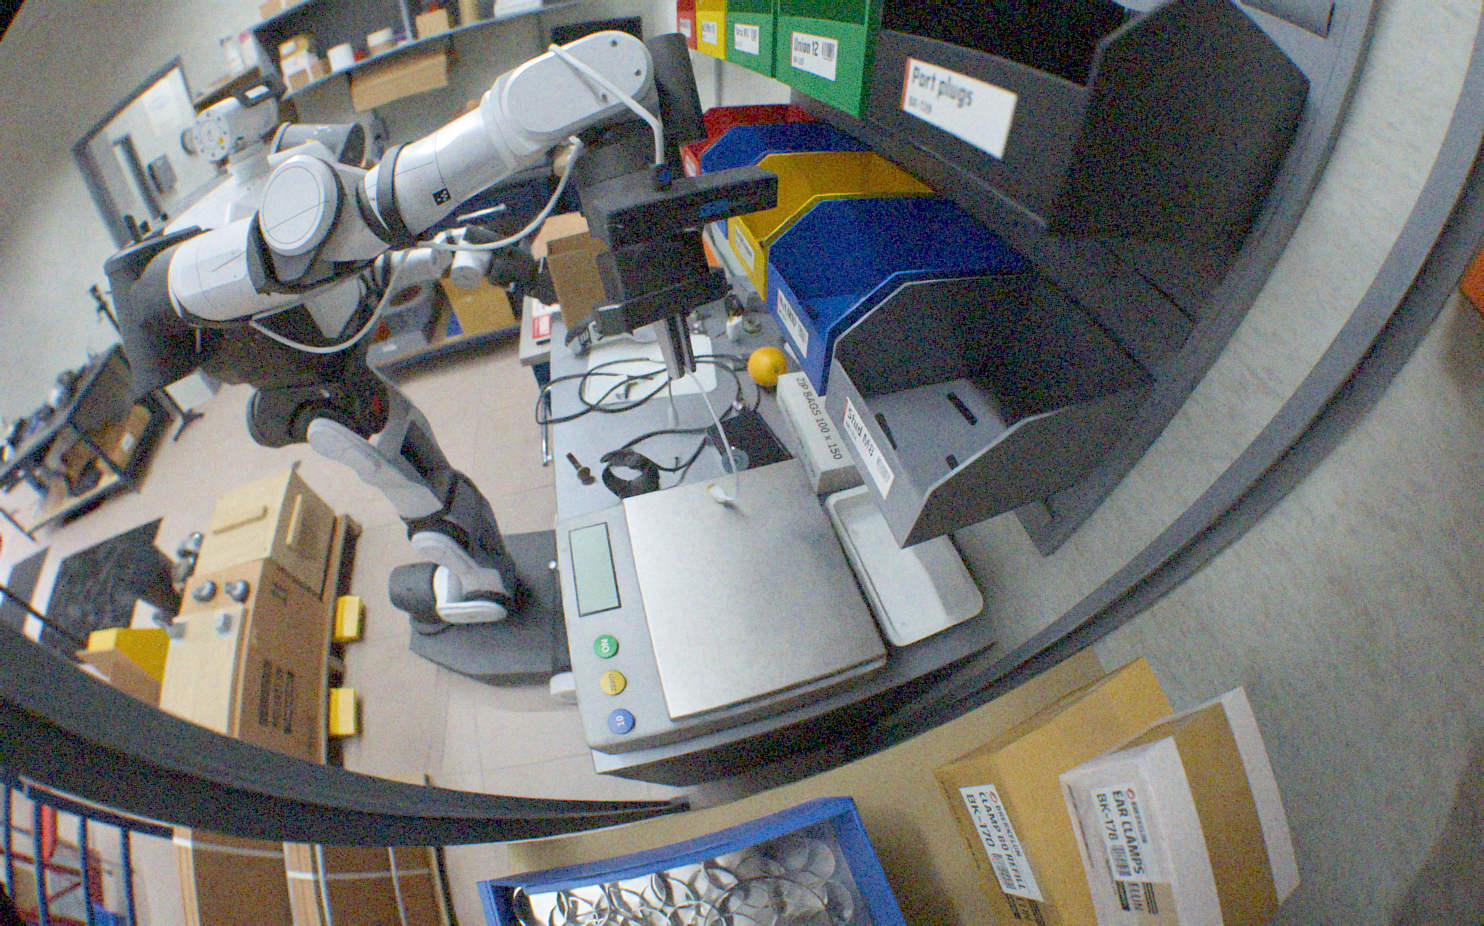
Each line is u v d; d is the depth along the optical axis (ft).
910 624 1.829
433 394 6.817
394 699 4.003
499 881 0.678
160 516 4.975
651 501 1.755
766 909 0.791
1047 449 0.923
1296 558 0.623
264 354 1.448
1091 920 0.542
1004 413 1.321
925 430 1.272
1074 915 0.557
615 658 1.445
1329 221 0.418
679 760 1.633
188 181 6.422
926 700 2.623
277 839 0.319
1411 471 0.349
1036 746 0.791
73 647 2.843
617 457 2.055
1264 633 0.702
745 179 0.953
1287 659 0.631
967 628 1.824
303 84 3.740
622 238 0.890
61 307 3.126
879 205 1.412
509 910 0.716
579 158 1.027
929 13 0.582
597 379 2.672
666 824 0.989
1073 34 0.621
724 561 1.615
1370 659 0.417
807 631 1.468
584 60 0.835
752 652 1.424
